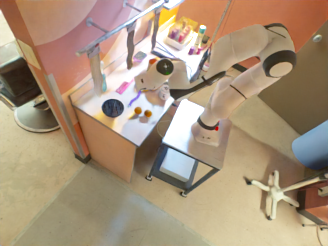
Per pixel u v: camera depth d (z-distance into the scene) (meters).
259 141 2.398
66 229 1.480
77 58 0.962
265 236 1.785
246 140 2.360
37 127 1.829
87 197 1.632
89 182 1.700
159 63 0.721
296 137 2.581
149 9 1.066
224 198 1.896
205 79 0.733
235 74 3.043
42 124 1.845
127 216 1.621
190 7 2.803
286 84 2.457
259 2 2.359
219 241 1.675
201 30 1.500
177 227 1.661
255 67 0.775
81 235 1.481
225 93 0.871
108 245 1.484
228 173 2.057
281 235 1.823
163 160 1.702
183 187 1.643
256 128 2.507
